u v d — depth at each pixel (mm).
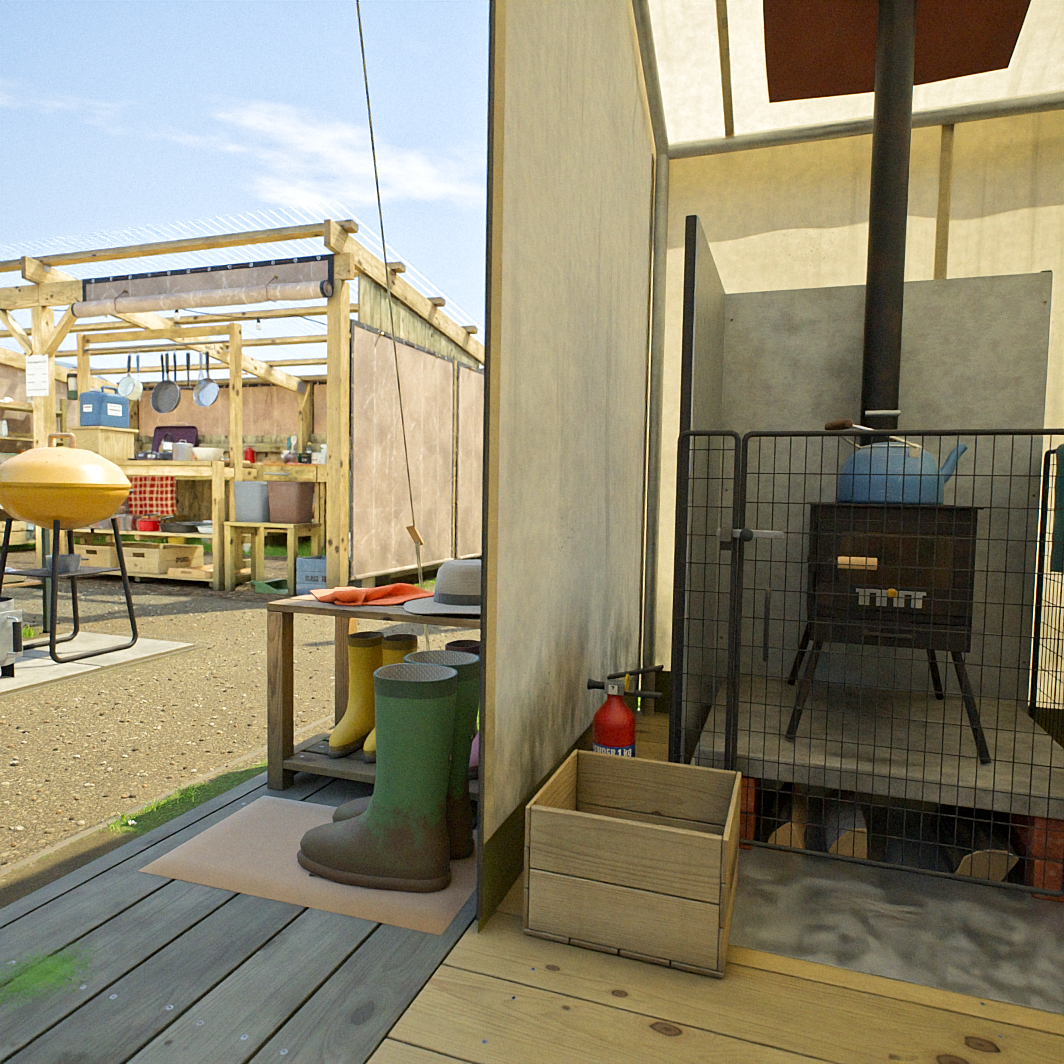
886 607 1408
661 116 2064
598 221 1688
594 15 1574
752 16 1839
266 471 7374
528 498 1304
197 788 1689
